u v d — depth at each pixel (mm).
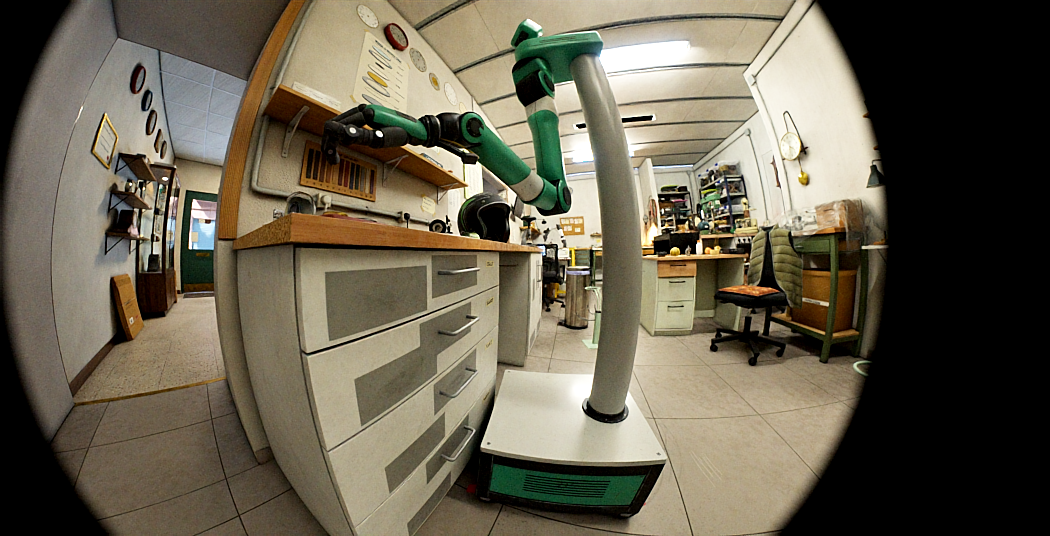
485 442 450
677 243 1947
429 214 1481
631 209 469
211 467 334
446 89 1763
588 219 4475
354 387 244
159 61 782
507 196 3264
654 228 3260
